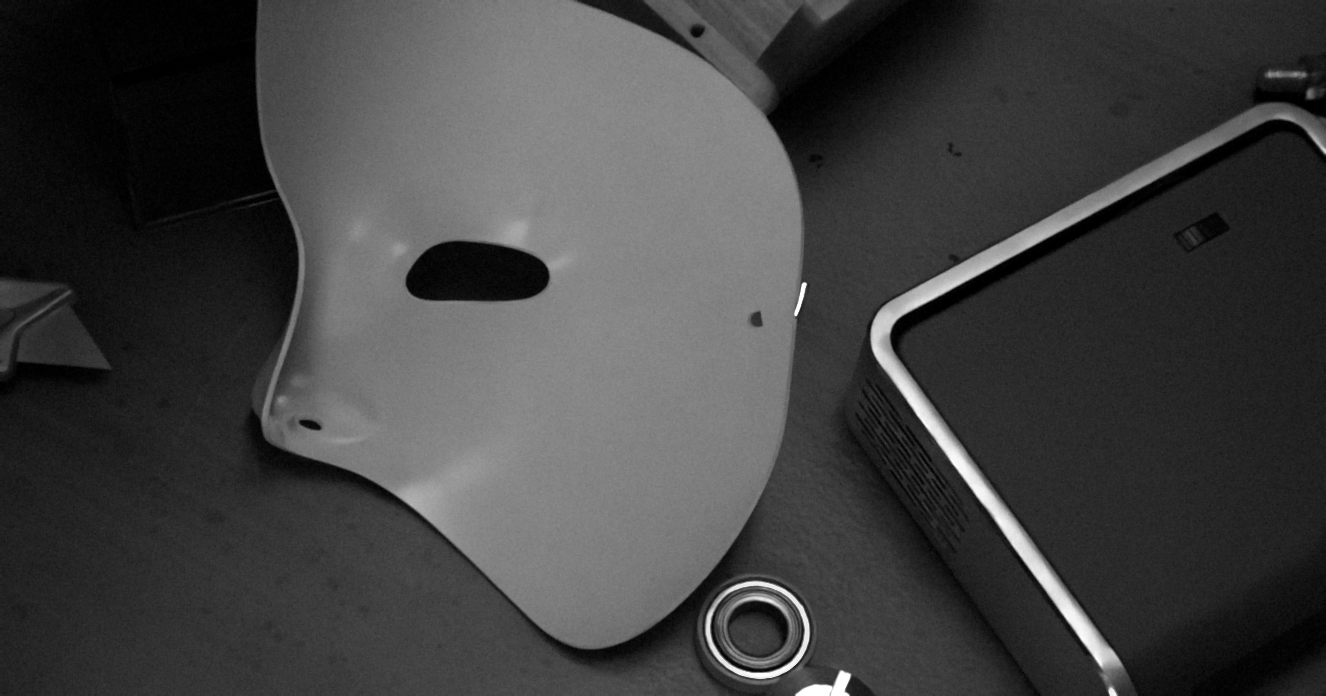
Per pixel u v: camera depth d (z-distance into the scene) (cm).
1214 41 81.3
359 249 70.8
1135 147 79.4
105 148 77.0
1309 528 69.6
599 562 71.6
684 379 71.8
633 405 72.4
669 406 72.0
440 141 72.0
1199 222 73.6
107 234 75.8
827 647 71.8
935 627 72.3
